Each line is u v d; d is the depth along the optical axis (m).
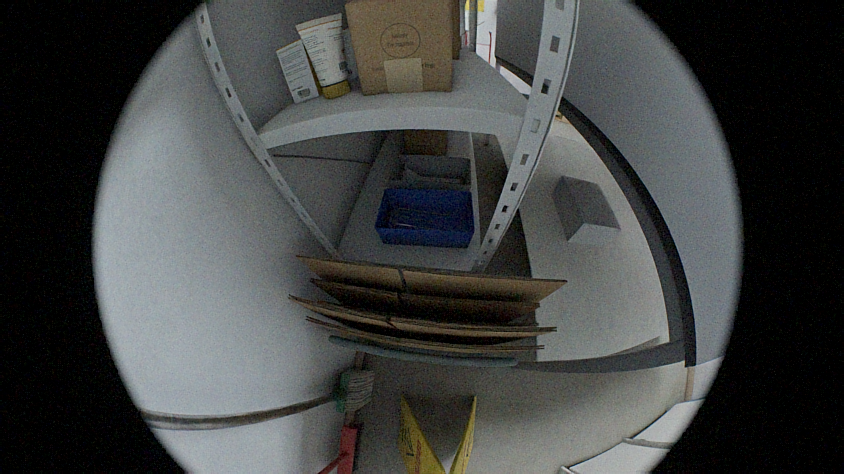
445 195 0.585
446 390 0.771
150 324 0.070
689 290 0.086
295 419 0.338
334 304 0.436
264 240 0.317
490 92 0.215
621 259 0.781
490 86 0.235
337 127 0.213
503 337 0.357
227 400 0.166
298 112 0.233
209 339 0.173
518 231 1.195
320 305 0.321
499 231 0.355
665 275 0.149
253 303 0.286
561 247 0.860
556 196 0.981
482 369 0.809
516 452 0.535
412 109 0.188
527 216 0.970
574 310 0.692
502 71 2.195
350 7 0.106
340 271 0.372
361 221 0.643
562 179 0.900
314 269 0.392
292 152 0.356
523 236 1.173
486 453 0.562
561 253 0.843
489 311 0.381
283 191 0.328
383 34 0.145
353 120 0.204
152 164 0.069
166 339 0.091
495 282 0.314
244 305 0.263
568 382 0.692
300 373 0.408
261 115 0.240
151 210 0.083
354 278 0.397
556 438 0.526
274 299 0.347
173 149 0.097
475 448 0.587
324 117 0.199
